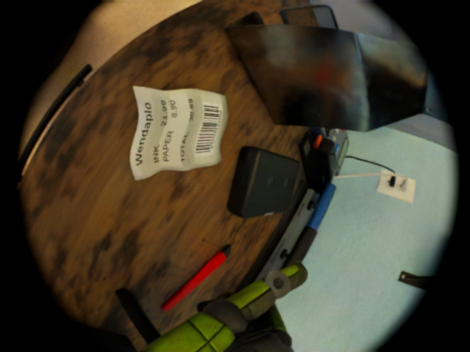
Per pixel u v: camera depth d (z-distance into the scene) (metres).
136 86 0.133
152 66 0.136
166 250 0.198
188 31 0.146
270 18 0.213
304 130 0.356
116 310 0.158
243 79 0.214
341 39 0.113
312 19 0.293
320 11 0.137
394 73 0.114
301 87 0.187
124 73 0.121
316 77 0.164
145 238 0.176
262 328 0.079
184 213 0.205
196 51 0.160
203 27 0.155
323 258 0.403
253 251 0.335
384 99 0.140
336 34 0.112
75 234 0.119
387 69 0.114
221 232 0.258
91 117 0.113
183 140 0.177
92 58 0.538
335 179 0.498
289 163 0.279
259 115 0.252
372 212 0.401
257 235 0.329
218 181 0.230
